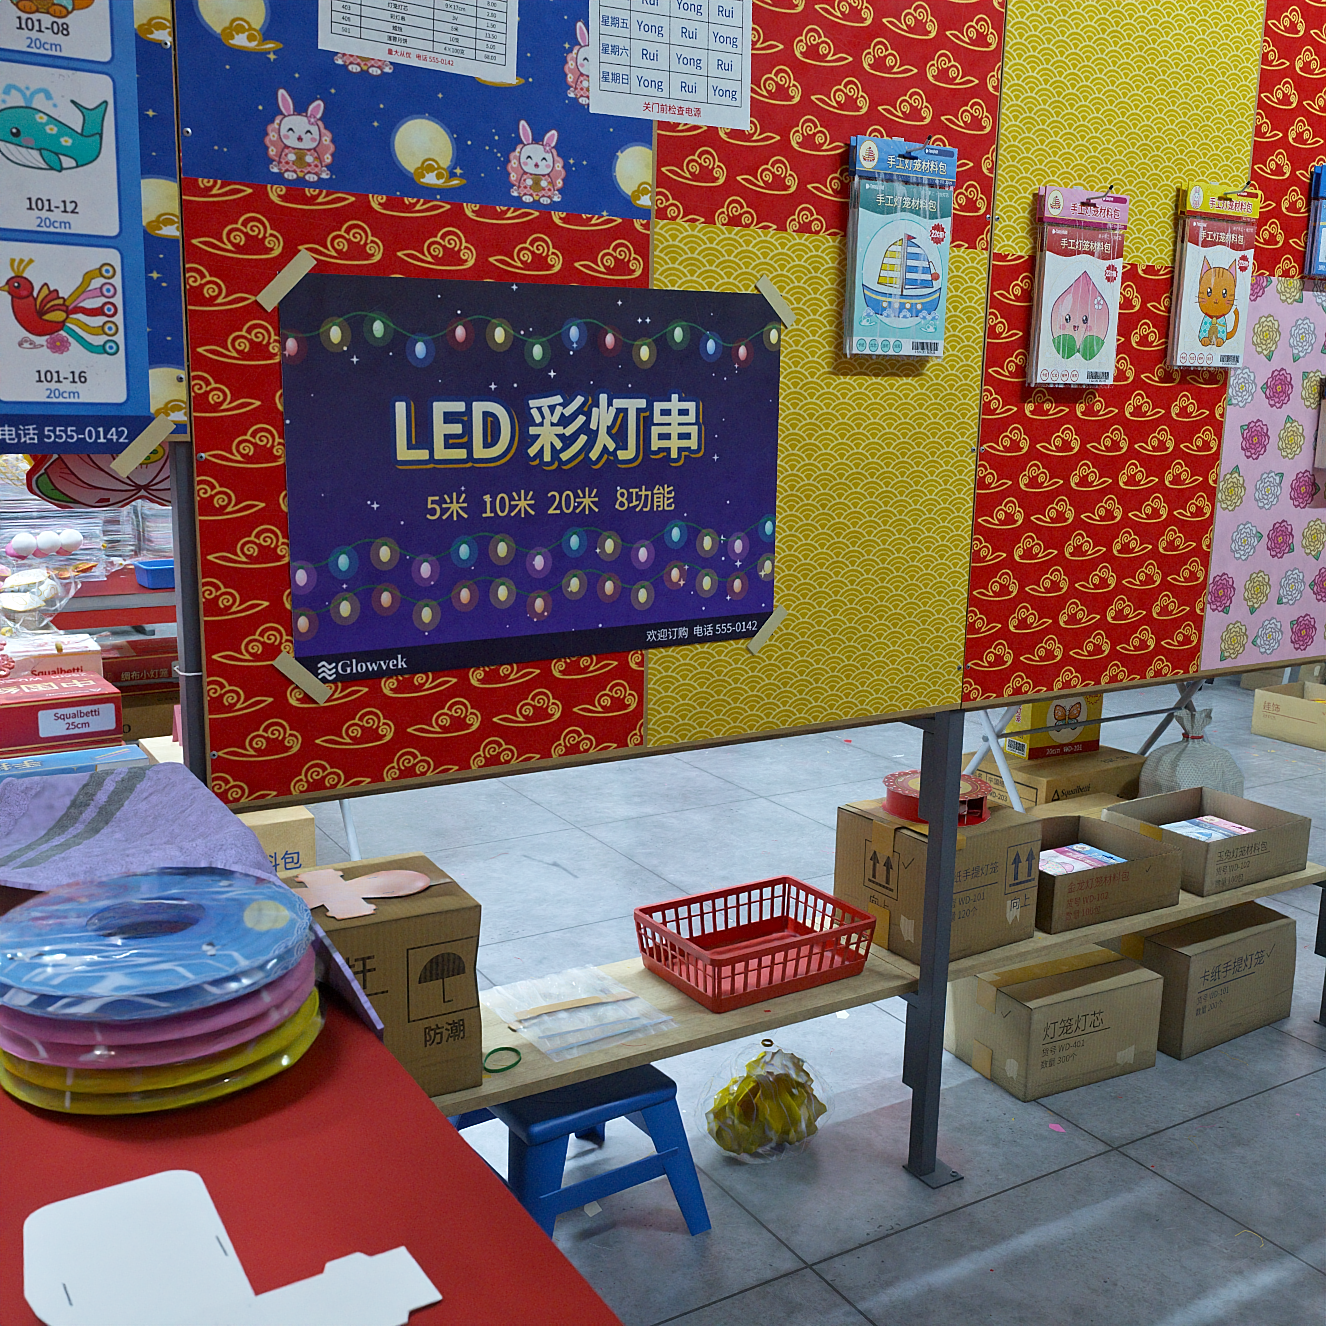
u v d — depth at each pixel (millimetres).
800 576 1763
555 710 1613
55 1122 805
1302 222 2147
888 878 2162
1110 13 1867
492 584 1541
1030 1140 2205
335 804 3846
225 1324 634
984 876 2149
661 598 1659
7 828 1179
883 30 1682
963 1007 2445
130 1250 686
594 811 3834
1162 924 2575
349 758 1492
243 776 1435
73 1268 671
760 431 1690
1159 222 1985
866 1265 1883
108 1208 720
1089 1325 1772
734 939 2192
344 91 1366
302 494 1413
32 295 1254
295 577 1425
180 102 1291
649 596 1650
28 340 1259
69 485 1407
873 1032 2561
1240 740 4771
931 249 1750
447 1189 747
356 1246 697
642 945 2098
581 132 1503
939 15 1721
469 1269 681
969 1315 1786
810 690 1805
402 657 1501
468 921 1685
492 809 3832
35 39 1220
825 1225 1970
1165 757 3340
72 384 1284
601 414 1574
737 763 4348
